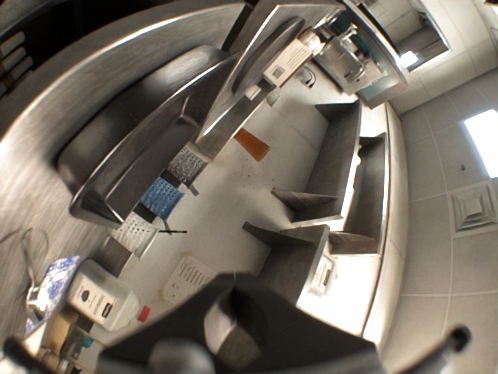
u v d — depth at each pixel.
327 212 0.731
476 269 0.844
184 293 0.609
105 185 0.286
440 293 1.065
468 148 1.393
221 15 0.205
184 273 0.629
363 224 0.932
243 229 0.786
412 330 1.082
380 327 1.180
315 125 1.216
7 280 0.081
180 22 0.154
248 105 0.913
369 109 1.958
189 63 0.210
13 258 0.093
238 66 0.391
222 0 0.190
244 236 0.781
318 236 0.628
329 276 0.706
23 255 0.113
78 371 0.251
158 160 0.387
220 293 0.083
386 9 3.969
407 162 2.331
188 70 0.206
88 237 0.329
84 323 0.375
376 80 1.559
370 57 1.233
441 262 1.227
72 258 0.279
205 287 0.089
